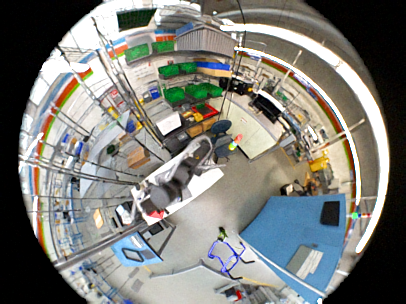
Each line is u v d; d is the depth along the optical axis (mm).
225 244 939
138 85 1621
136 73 1117
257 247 477
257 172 1594
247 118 1050
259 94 774
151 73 1510
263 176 1565
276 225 588
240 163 1647
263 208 1179
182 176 207
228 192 1400
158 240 853
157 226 832
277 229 513
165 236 929
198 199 1318
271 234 519
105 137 369
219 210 1257
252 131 1124
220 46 202
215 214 1222
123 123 436
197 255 792
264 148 1086
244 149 1561
